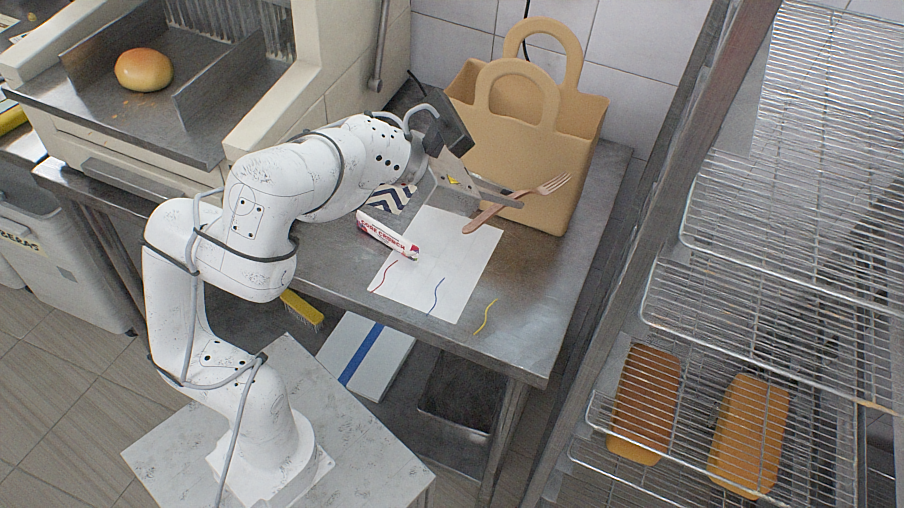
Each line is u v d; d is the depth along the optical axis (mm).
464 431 1628
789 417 1712
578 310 1882
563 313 1078
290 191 628
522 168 1102
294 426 886
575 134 1160
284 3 1022
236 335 1771
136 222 1188
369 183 840
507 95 1161
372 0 1162
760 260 1481
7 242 1662
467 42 1383
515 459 1794
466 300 1083
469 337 1036
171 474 962
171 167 1074
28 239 1584
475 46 1382
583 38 1268
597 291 1659
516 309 1078
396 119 843
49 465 1710
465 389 1704
